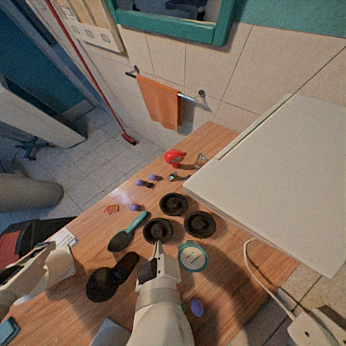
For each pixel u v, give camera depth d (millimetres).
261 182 180
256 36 254
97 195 1413
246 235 358
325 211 157
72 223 435
